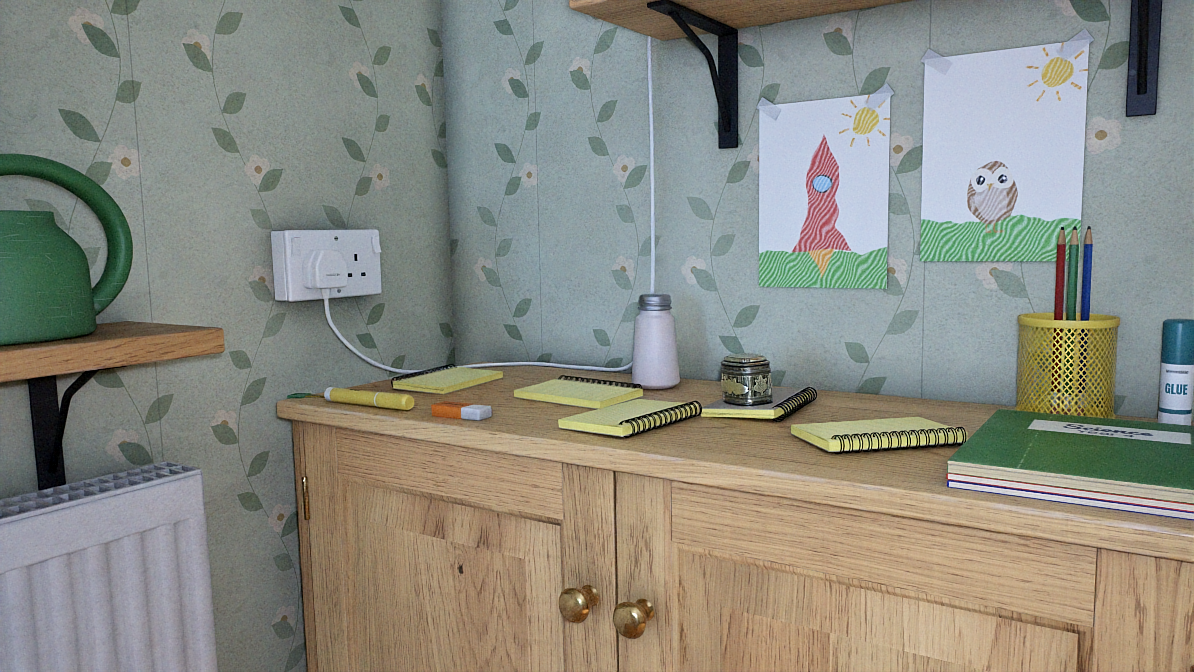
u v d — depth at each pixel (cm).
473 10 123.8
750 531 68.5
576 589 75.8
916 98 91.9
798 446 73.1
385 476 91.6
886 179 94.4
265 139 104.1
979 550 59.0
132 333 78.4
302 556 101.1
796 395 87.8
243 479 103.9
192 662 89.4
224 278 100.5
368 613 96.2
